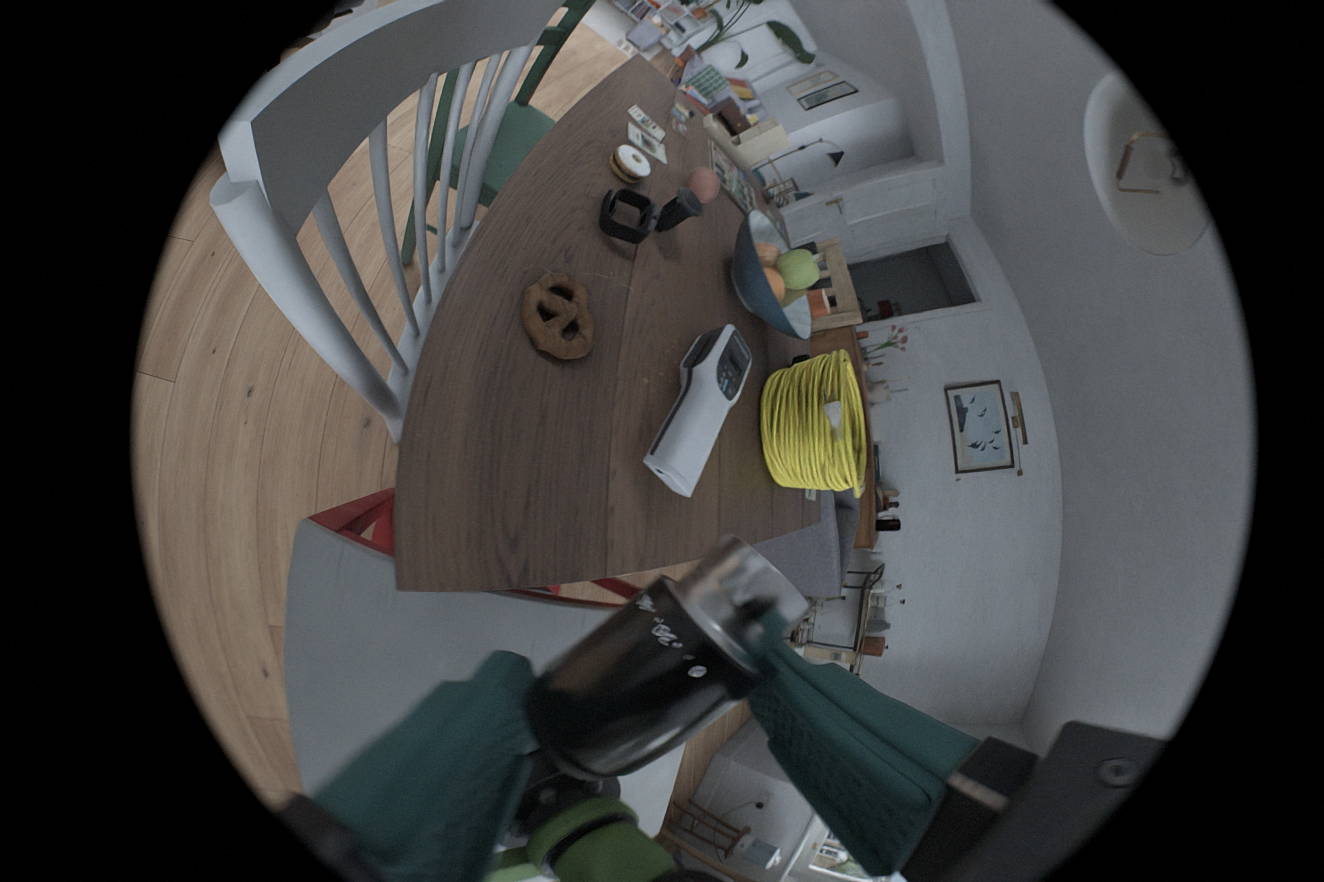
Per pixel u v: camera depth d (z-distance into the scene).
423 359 0.134
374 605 0.113
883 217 1.698
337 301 0.349
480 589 0.148
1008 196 0.775
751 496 0.442
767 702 0.057
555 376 0.216
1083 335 0.590
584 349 0.224
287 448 0.253
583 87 0.967
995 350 1.410
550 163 0.201
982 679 1.001
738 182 0.608
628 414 0.273
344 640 0.081
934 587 1.507
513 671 0.051
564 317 0.209
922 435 1.785
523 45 0.085
